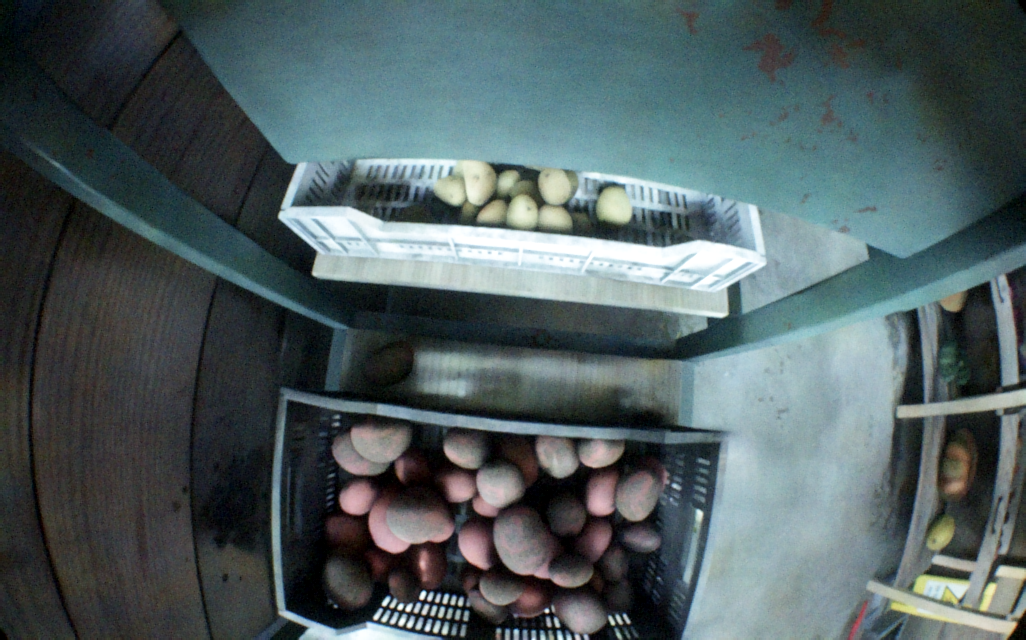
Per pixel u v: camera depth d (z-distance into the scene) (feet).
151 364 0.680
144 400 0.642
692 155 0.378
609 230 1.253
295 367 1.543
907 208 0.303
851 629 1.600
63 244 0.343
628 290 1.283
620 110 0.332
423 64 0.294
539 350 1.662
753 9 0.169
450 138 0.412
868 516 2.171
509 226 1.104
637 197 1.333
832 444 2.440
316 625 0.837
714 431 1.096
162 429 0.704
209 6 0.168
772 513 2.312
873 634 1.408
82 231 0.399
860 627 1.668
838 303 0.673
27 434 0.205
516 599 1.072
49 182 0.259
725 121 0.308
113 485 0.461
